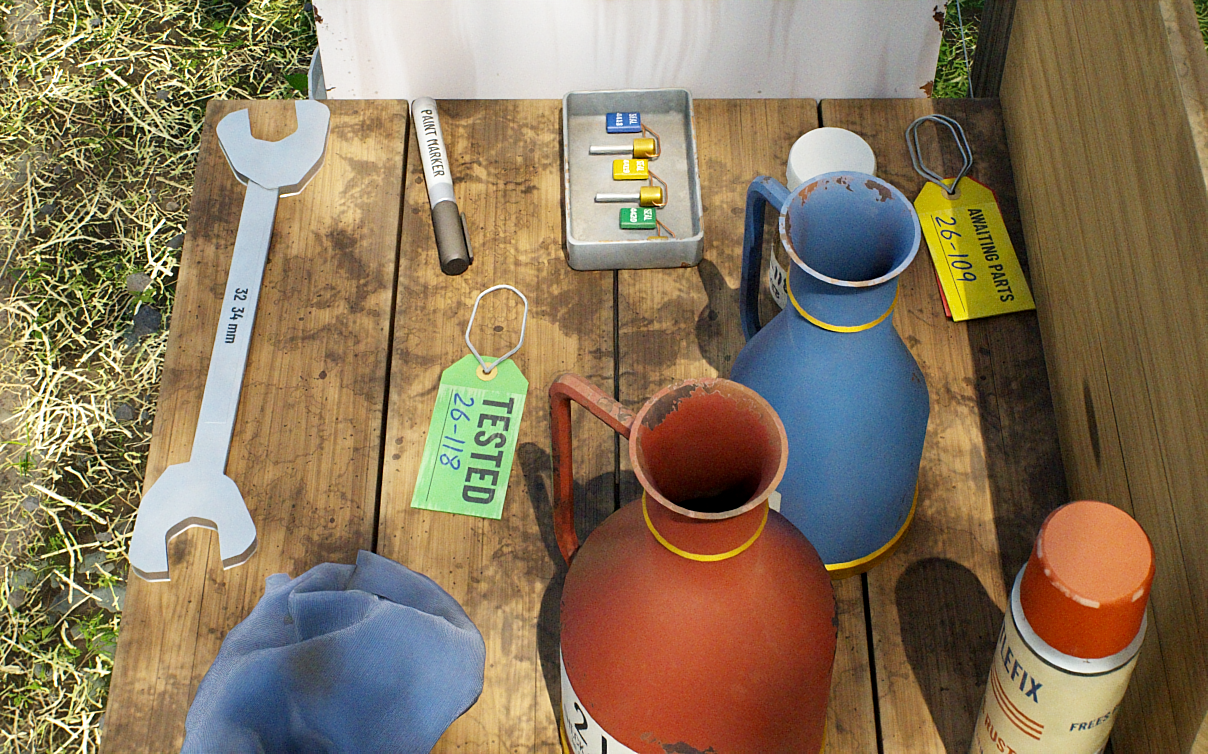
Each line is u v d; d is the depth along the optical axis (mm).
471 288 1248
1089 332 1099
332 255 1263
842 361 1024
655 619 929
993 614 1106
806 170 1144
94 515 2179
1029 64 1252
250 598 1110
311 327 1228
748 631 929
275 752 1013
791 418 1048
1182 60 934
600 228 1274
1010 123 1312
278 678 1004
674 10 1290
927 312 1238
